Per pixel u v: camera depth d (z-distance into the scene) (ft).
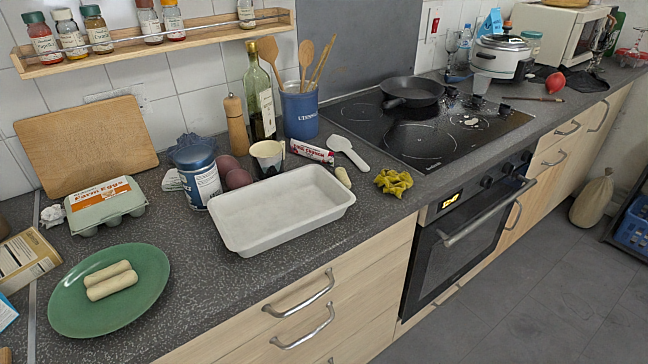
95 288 1.767
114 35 2.485
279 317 2.134
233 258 2.045
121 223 2.330
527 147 3.521
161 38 2.558
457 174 2.730
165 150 3.179
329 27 3.619
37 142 2.419
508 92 4.223
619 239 5.745
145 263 1.988
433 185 2.614
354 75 4.159
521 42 4.138
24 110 2.392
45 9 2.199
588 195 5.986
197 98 3.144
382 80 4.494
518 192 3.487
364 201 2.472
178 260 2.039
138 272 1.940
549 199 5.615
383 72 4.433
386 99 4.041
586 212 6.041
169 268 1.904
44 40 2.123
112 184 2.333
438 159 2.891
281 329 2.448
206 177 2.291
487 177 3.132
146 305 1.717
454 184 2.731
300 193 2.550
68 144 2.529
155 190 2.648
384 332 3.800
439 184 2.623
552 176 5.013
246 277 1.924
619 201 6.337
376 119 3.582
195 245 2.142
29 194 2.643
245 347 2.284
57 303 1.732
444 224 3.139
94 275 1.836
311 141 3.252
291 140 3.014
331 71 3.920
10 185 2.560
